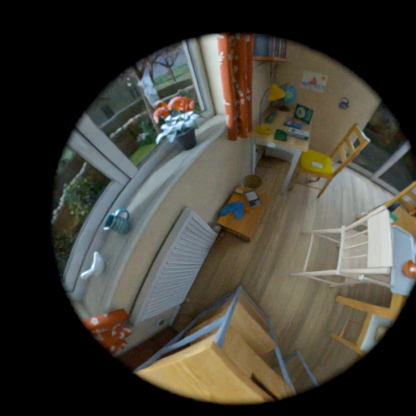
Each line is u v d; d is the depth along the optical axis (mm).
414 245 356
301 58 583
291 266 1120
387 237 298
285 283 1060
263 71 658
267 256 1189
